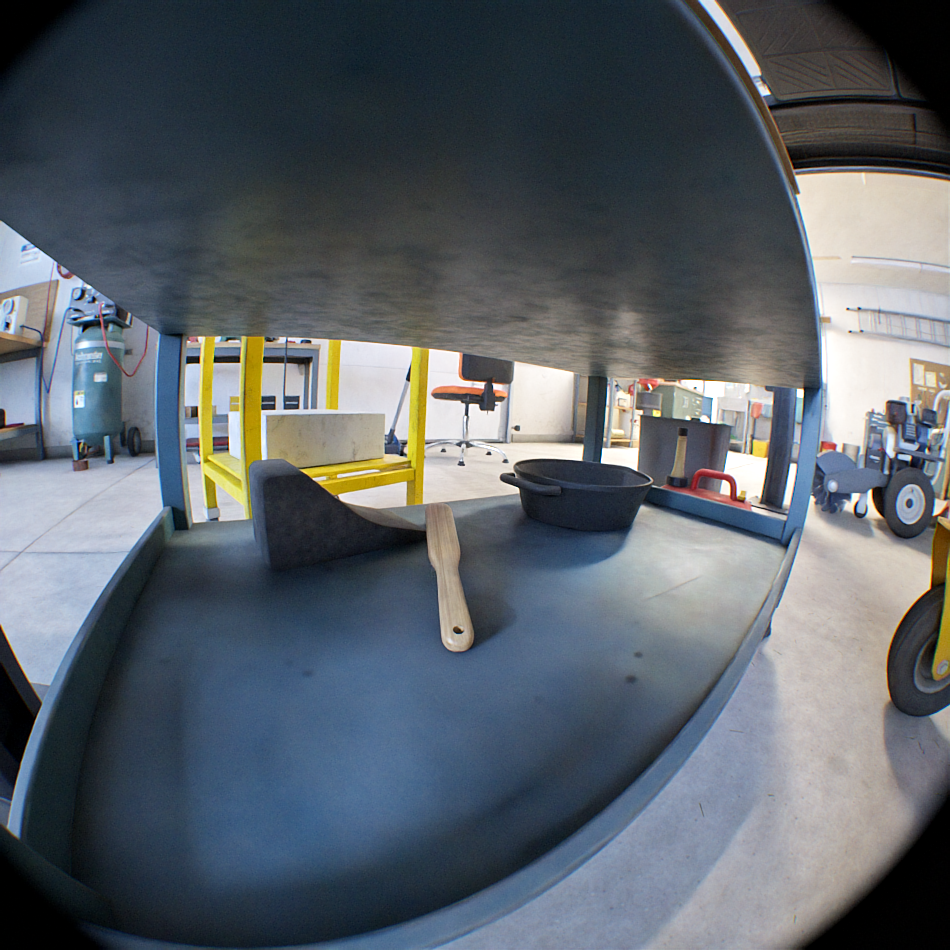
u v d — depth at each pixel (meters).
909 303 1.404
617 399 3.481
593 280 0.194
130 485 1.067
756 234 0.087
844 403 2.898
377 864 0.071
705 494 0.626
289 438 0.575
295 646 0.210
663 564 0.363
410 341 0.482
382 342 0.494
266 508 0.298
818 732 0.167
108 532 0.632
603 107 0.054
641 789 0.080
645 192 0.091
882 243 1.165
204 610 0.225
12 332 0.788
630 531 0.482
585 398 3.887
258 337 0.438
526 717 0.163
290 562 0.320
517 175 0.097
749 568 0.327
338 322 0.358
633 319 0.264
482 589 0.317
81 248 0.085
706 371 0.440
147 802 0.059
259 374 0.451
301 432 0.593
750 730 0.229
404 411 2.744
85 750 0.062
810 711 0.206
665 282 0.171
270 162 0.081
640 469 0.954
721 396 4.553
